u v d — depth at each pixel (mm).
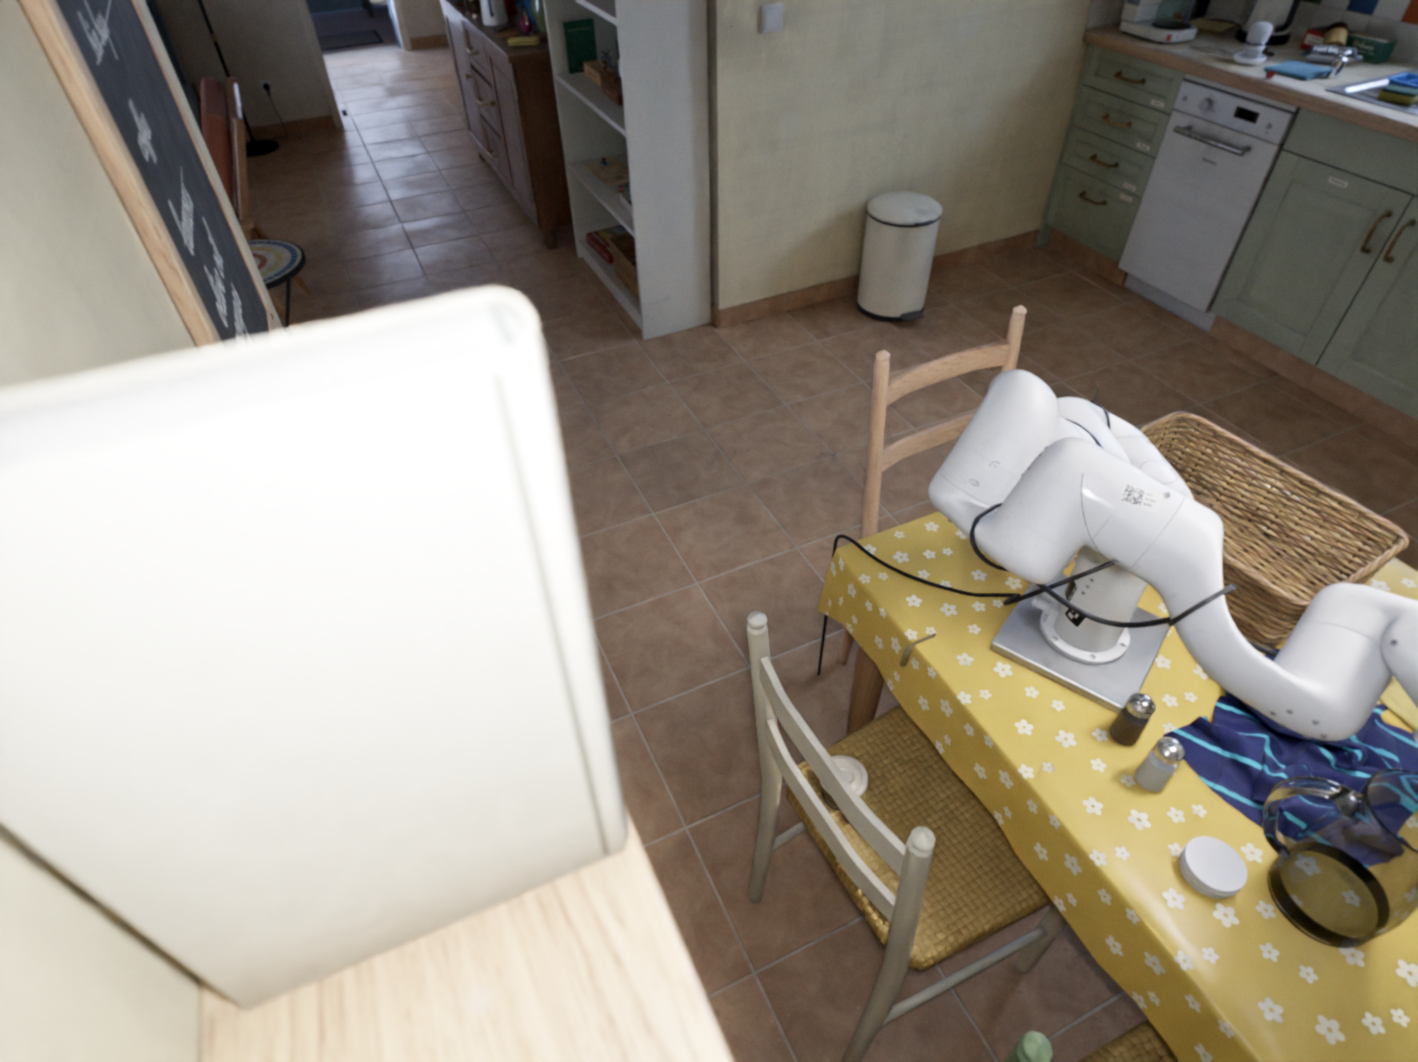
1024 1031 1522
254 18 4882
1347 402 2879
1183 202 3130
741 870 1754
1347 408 2885
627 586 2361
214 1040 288
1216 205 3017
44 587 162
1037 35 3187
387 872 274
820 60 2879
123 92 636
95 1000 239
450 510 190
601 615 2284
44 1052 211
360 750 230
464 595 208
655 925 312
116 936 261
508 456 187
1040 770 1088
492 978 300
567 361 3248
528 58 3390
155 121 731
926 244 3200
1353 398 2857
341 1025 290
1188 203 3113
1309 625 698
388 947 306
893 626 1286
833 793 1002
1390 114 2451
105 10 674
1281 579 1316
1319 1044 853
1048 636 1216
